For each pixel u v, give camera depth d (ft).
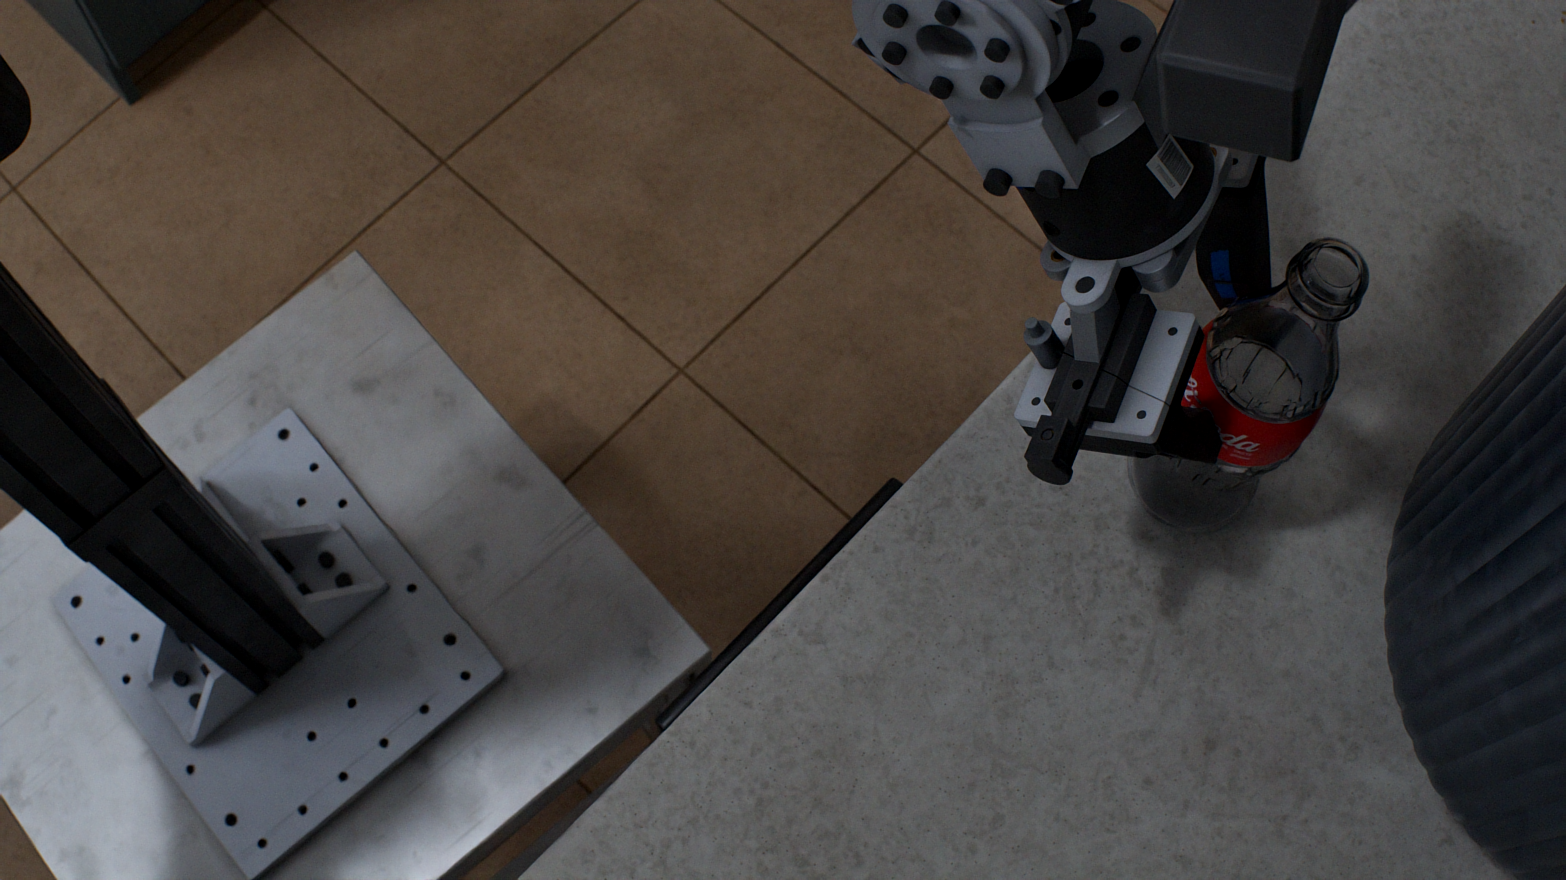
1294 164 2.131
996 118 1.275
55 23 5.661
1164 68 0.974
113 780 3.188
